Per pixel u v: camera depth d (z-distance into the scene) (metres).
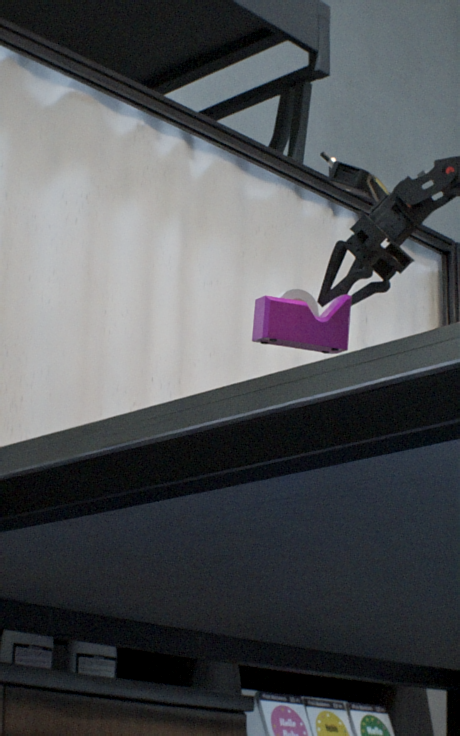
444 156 4.462
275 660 2.305
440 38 4.603
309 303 1.702
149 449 1.152
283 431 1.052
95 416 2.224
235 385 1.091
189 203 2.488
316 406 1.034
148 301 2.358
